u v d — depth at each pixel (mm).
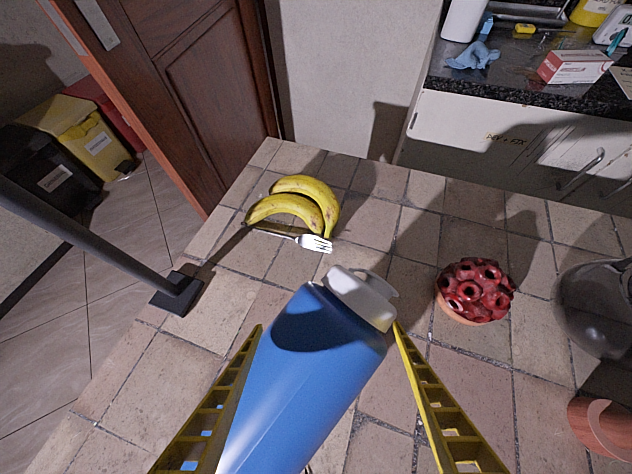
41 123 1213
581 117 542
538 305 366
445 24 625
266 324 354
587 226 438
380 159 1445
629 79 532
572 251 412
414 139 714
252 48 1027
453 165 744
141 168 1609
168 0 596
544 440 284
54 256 1236
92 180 1555
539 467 272
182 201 1460
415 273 394
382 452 280
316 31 1011
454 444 97
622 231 432
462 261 364
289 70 1180
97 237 233
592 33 658
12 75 1225
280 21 1022
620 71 551
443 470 95
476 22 595
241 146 1086
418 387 121
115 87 509
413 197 476
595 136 564
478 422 293
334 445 283
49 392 959
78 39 437
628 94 502
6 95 1225
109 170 1507
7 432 896
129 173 1585
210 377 320
